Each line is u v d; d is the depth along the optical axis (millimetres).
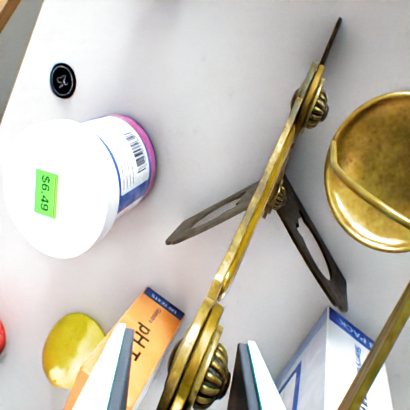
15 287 424
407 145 122
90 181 264
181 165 348
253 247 347
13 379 452
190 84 331
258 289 354
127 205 314
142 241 373
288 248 339
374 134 123
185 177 349
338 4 291
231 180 339
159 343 333
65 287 407
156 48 332
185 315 378
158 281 378
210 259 360
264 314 358
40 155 270
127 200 308
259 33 309
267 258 346
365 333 338
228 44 317
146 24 330
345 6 290
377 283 326
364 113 119
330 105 307
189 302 374
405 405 342
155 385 404
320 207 325
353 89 301
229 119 329
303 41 302
